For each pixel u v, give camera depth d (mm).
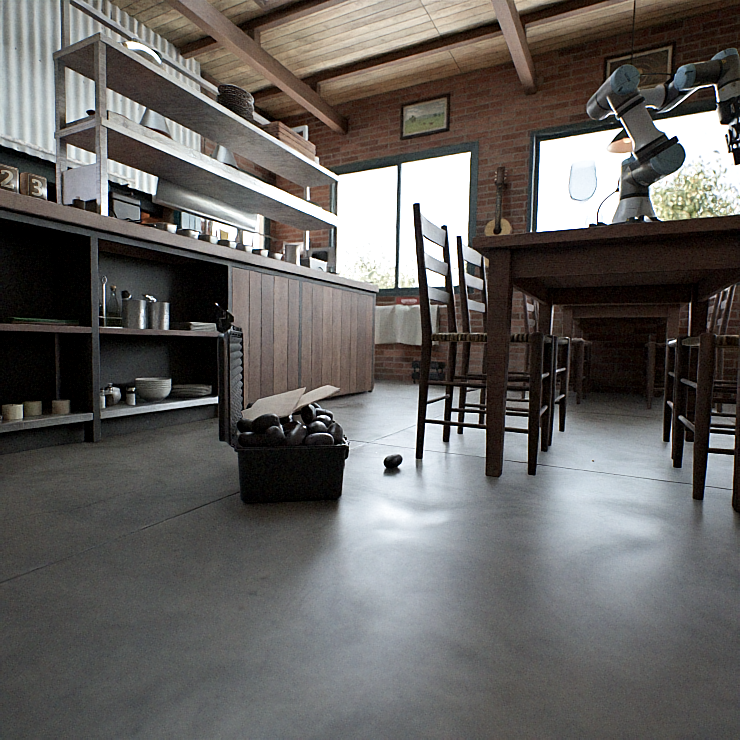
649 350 3268
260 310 2743
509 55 4569
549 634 694
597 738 511
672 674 614
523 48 3931
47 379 1970
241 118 2525
